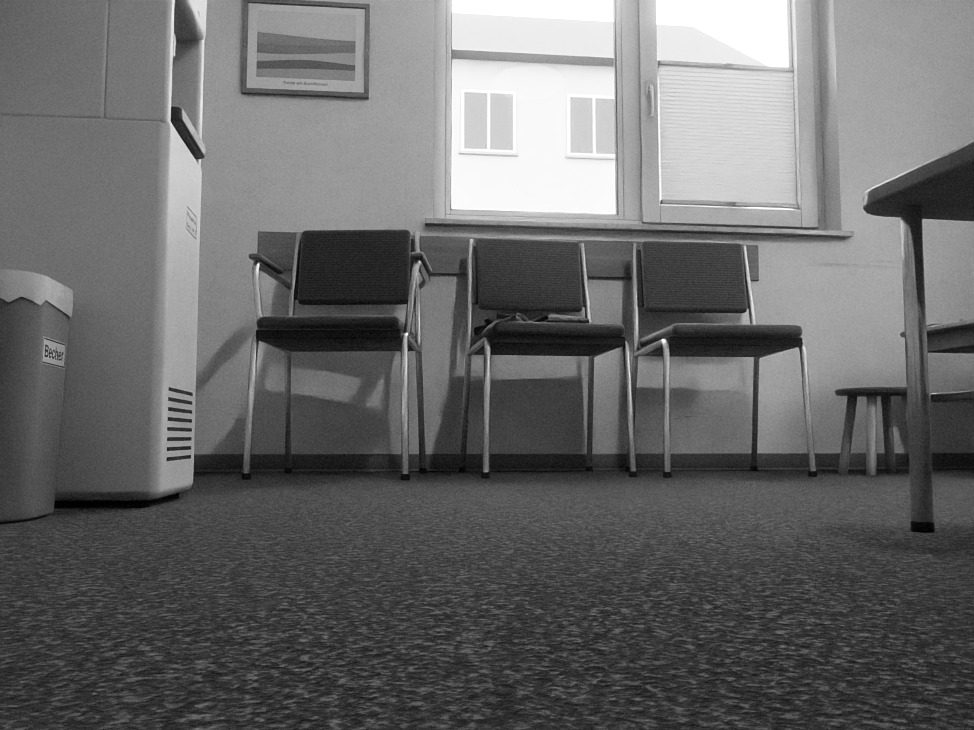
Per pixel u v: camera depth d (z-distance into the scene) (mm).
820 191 3609
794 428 3391
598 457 3283
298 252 3084
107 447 1532
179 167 1667
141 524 1258
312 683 450
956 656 504
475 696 428
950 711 402
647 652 516
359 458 3182
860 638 550
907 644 533
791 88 3624
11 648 520
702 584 754
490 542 1054
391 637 554
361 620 605
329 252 3041
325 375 3201
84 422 1530
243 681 453
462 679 458
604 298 3344
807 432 2788
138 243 1565
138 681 452
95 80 1578
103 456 1530
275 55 3258
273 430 3165
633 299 3208
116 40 1588
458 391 3253
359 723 387
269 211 3224
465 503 1668
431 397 3239
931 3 3602
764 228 3398
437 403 3240
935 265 3513
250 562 882
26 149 1555
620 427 3313
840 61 3534
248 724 385
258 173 3230
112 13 1591
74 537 1093
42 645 528
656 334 2947
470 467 3225
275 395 3175
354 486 2230
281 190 3235
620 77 3551
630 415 2775
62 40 1577
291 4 3275
